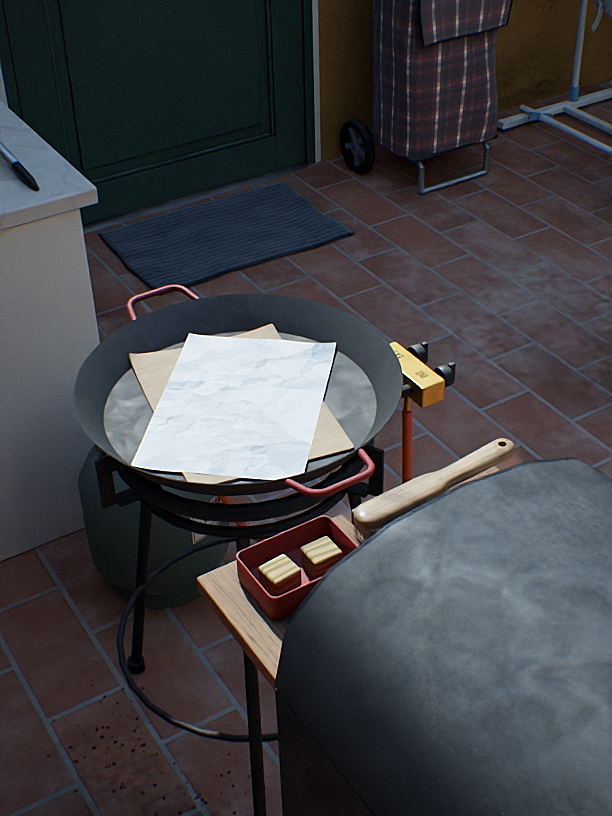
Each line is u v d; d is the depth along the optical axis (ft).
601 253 10.210
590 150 11.925
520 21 12.337
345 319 5.310
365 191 11.285
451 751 2.593
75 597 7.012
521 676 2.629
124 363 5.219
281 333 5.439
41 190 6.261
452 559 2.909
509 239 10.450
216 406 4.961
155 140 10.761
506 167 11.644
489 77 10.872
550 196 11.112
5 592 7.059
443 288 9.794
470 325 9.325
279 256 10.255
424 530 2.996
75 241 6.412
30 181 6.264
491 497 3.072
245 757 6.057
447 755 2.595
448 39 10.355
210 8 10.387
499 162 11.741
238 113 11.091
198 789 5.907
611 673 2.596
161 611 6.904
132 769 6.013
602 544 2.938
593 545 2.932
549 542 2.932
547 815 2.407
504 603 2.784
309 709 2.980
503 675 2.645
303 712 3.009
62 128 10.206
